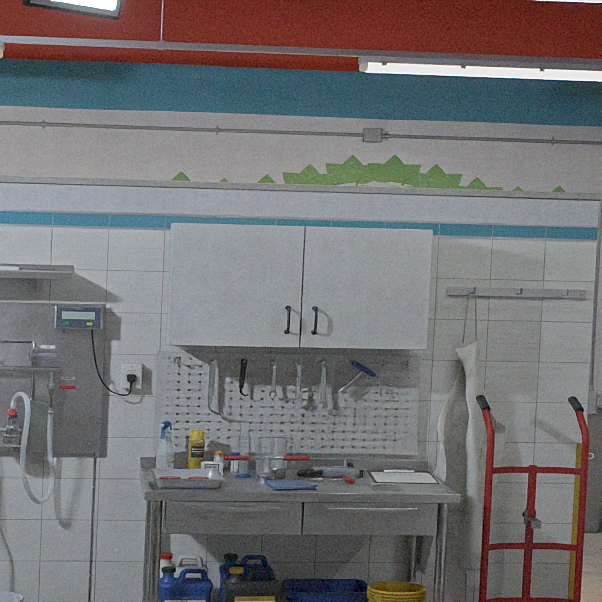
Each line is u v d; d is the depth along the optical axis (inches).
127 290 237.85
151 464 239.06
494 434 231.32
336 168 356.81
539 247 244.18
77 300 237.15
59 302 236.88
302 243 228.35
